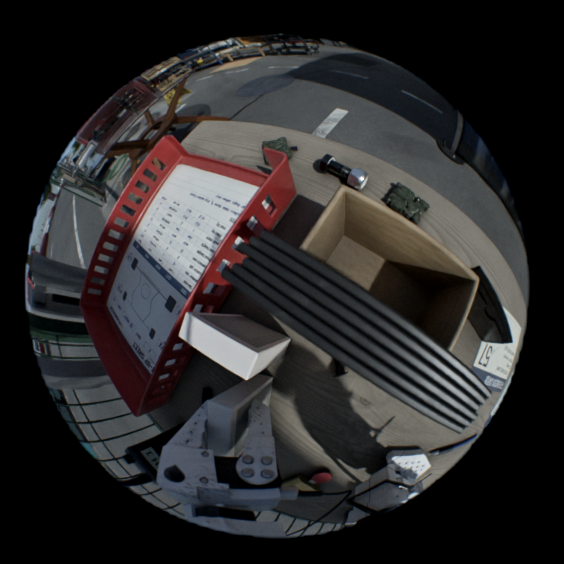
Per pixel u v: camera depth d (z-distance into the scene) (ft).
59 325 1.015
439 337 0.354
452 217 0.548
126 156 6.431
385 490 0.262
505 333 0.264
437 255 0.353
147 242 0.911
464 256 0.520
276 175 0.548
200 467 0.229
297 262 0.175
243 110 4.478
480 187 2.355
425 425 0.470
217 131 0.947
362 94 3.506
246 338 0.452
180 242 0.834
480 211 2.383
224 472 0.239
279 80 4.455
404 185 0.621
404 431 0.494
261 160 0.810
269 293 0.177
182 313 0.551
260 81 4.721
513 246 1.871
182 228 0.844
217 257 0.555
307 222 0.708
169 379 0.677
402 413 0.515
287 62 4.808
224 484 0.202
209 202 0.821
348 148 0.704
